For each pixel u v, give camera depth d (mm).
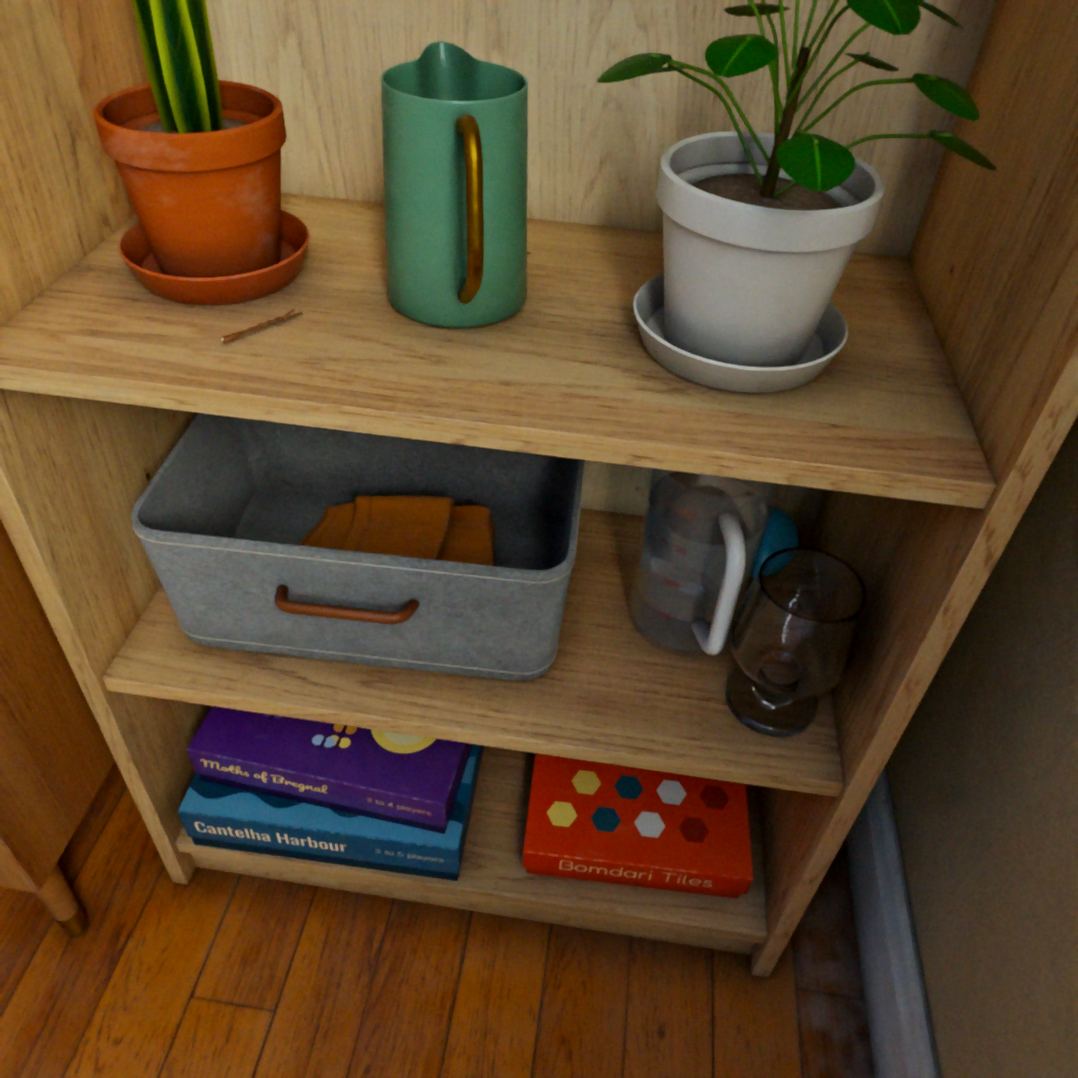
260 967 874
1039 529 686
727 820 879
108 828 974
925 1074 739
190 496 741
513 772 965
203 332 552
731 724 707
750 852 855
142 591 759
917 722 881
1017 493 470
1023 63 513
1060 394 429
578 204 692
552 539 849
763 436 498
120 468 700
